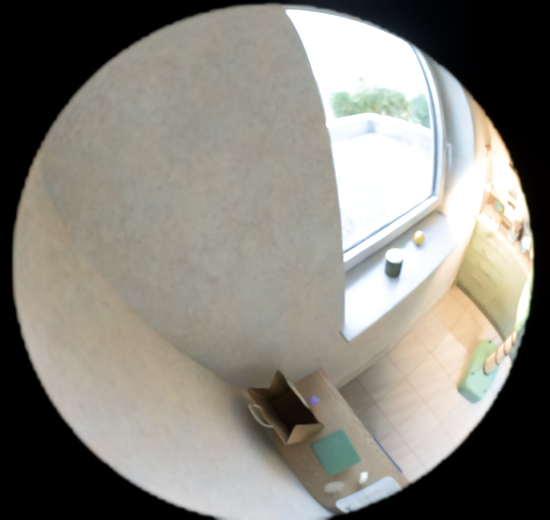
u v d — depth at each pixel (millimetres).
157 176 266
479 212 1062
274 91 259
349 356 1087
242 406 629
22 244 98
